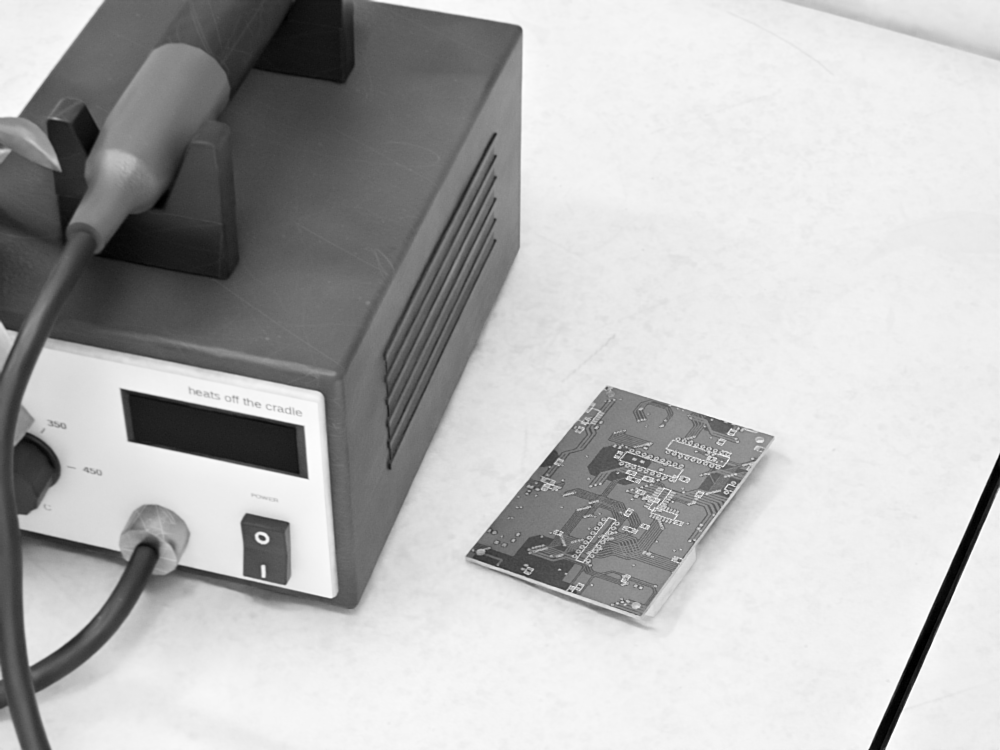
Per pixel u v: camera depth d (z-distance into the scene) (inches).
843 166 40.06
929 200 39.65
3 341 28.15
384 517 32.77
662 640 32.85
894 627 33.36
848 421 35.98
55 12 41.52
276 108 32.67
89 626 30.48
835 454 35.50
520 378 36.01
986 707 32.54
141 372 29.65
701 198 39.18
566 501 34.10
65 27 41.22
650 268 37.92
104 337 29.52
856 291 37.96
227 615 32.48
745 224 38.83
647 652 32.68
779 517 34.55
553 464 34.65
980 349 37.30
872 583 33.86
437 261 32.52
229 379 29.50
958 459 35.65
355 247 30.82
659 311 37.26
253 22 30.59
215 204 29.25
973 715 32.43
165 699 31.42
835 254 38.52
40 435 30.90
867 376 36.67
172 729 31.10
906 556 34.26
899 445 35.74
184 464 30.72
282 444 30.05
